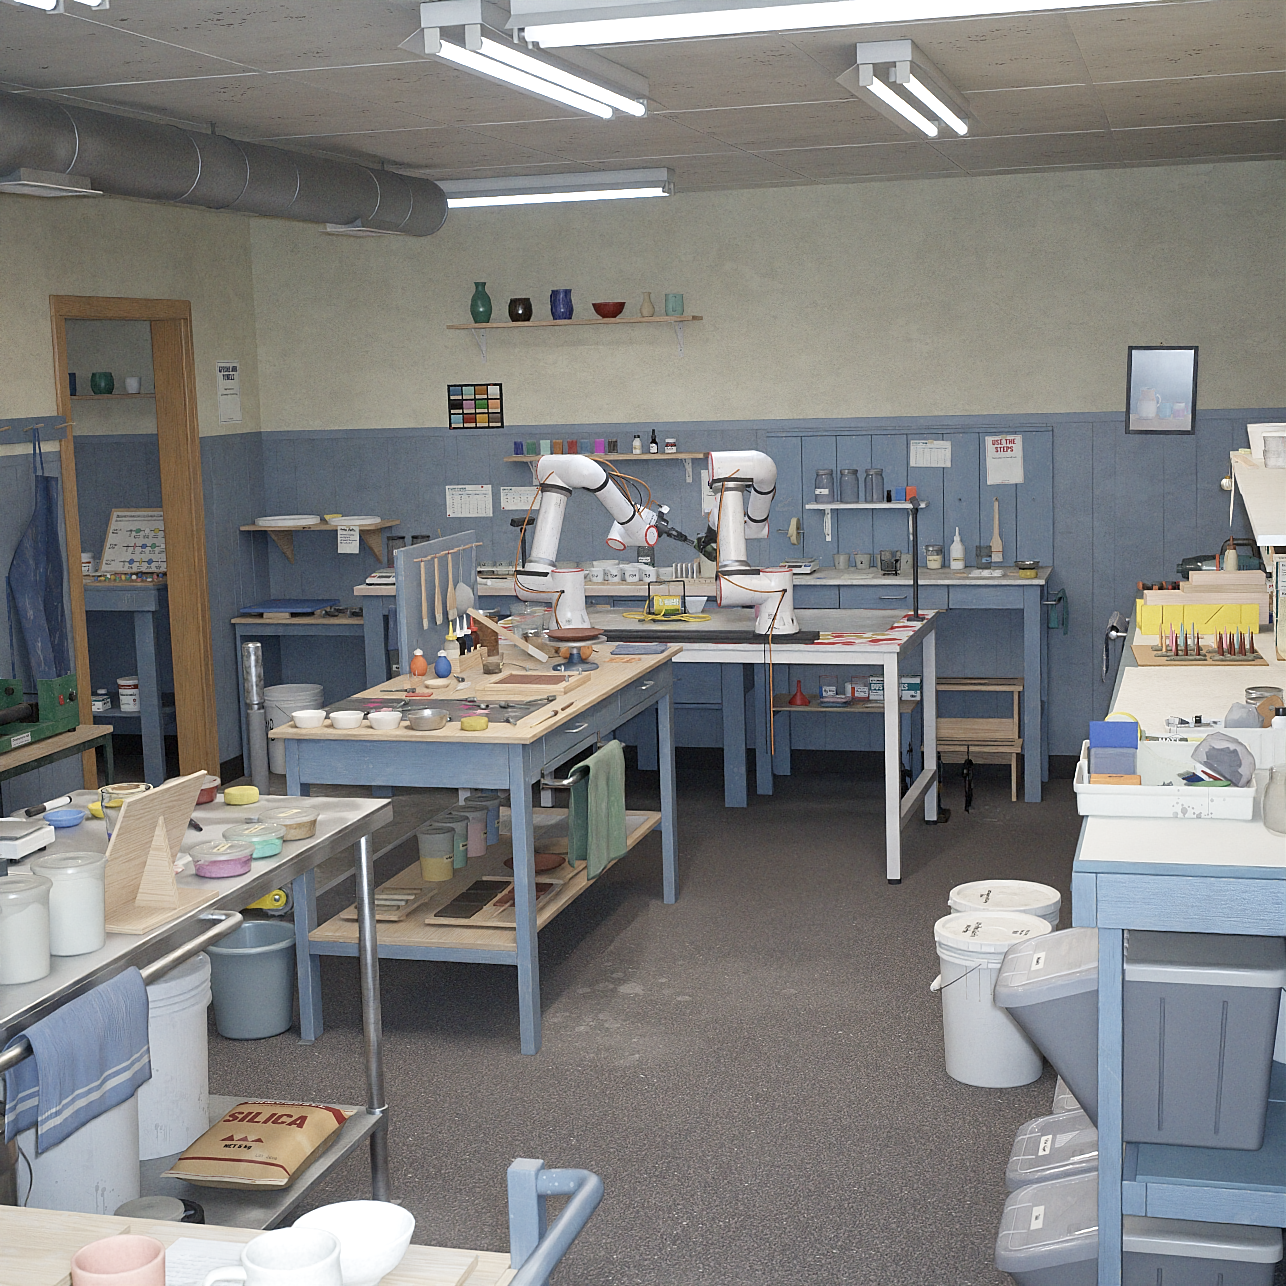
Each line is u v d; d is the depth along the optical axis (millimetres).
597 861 5387
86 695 7670
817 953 6037
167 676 9440
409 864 7274
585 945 6196
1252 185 7835
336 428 9026
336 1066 5193
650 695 6316
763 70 4894
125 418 9304
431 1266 1862
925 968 5857
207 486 8632
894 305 8276
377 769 5230
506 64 4324
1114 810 3411
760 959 5995
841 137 6475
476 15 3800
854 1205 4246
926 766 7588
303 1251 1720
